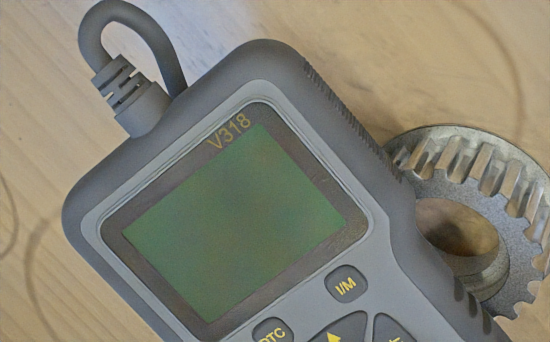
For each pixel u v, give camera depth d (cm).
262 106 22.9
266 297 24.8
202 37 28.2
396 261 24.2
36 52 31.4
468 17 24.4
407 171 25.3
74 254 36.1
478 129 25.9
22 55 31.7
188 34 28.4
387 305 24.7
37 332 39.9
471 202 24.9
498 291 26.1
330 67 26.9
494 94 25.2
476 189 24.7
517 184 25.7
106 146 32.3
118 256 24.7
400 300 24.6
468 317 24.8
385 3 25.1
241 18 27.3
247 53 22.9
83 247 24.9
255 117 23.1
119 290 25.3
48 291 38.1
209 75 23.4
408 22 25.2
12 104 33.2
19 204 35.9
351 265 24.4
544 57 24.1
